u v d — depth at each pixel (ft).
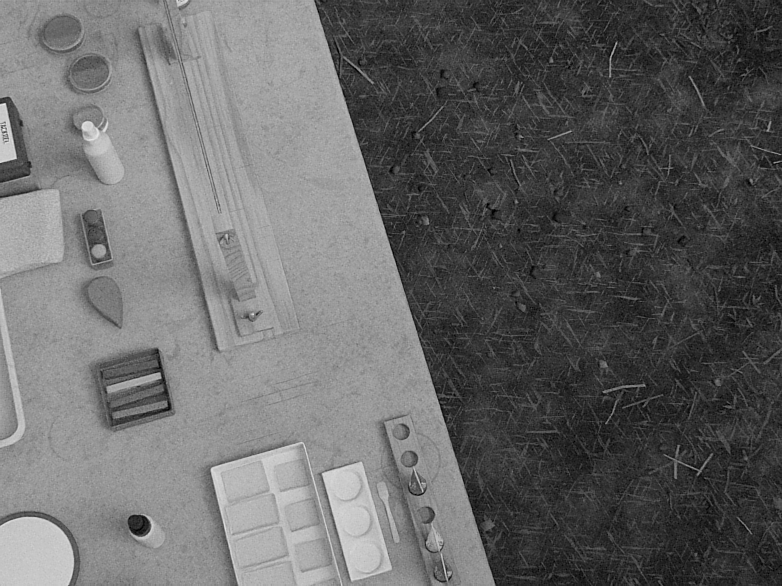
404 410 5.221
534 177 8.276
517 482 7.558
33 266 5.422
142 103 5.732
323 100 5.738
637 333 7.893
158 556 5.009
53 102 5.734
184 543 5.027
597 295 7.983
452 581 4.930
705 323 7.916
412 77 8.542
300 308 5.381
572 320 7.923
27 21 5.886
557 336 7.886
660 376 7.793
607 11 8.727
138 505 5.081
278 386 5.258
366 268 5.446
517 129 8.402
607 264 8.054
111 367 5.282
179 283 5.421
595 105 8.466
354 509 5.068
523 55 8.603
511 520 7.477
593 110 8.453
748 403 7.732
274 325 5.298
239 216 5.476
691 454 7.619
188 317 5.366
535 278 8.018
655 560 7.394
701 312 7.927
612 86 8.518
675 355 7.842
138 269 5.444
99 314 5.371
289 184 5.588
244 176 5.544
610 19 8.705
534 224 8.157
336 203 5.555
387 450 5.162
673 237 8.125
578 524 7.469
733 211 8.190
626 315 7.935
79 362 5.295
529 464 7.597
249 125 5.692
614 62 8.584
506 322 7.919
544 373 7.800
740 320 7.923
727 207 8.200
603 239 8.119
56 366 5.289
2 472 5.129
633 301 7.969
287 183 5.590
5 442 5.033
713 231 8.139
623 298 7.976
